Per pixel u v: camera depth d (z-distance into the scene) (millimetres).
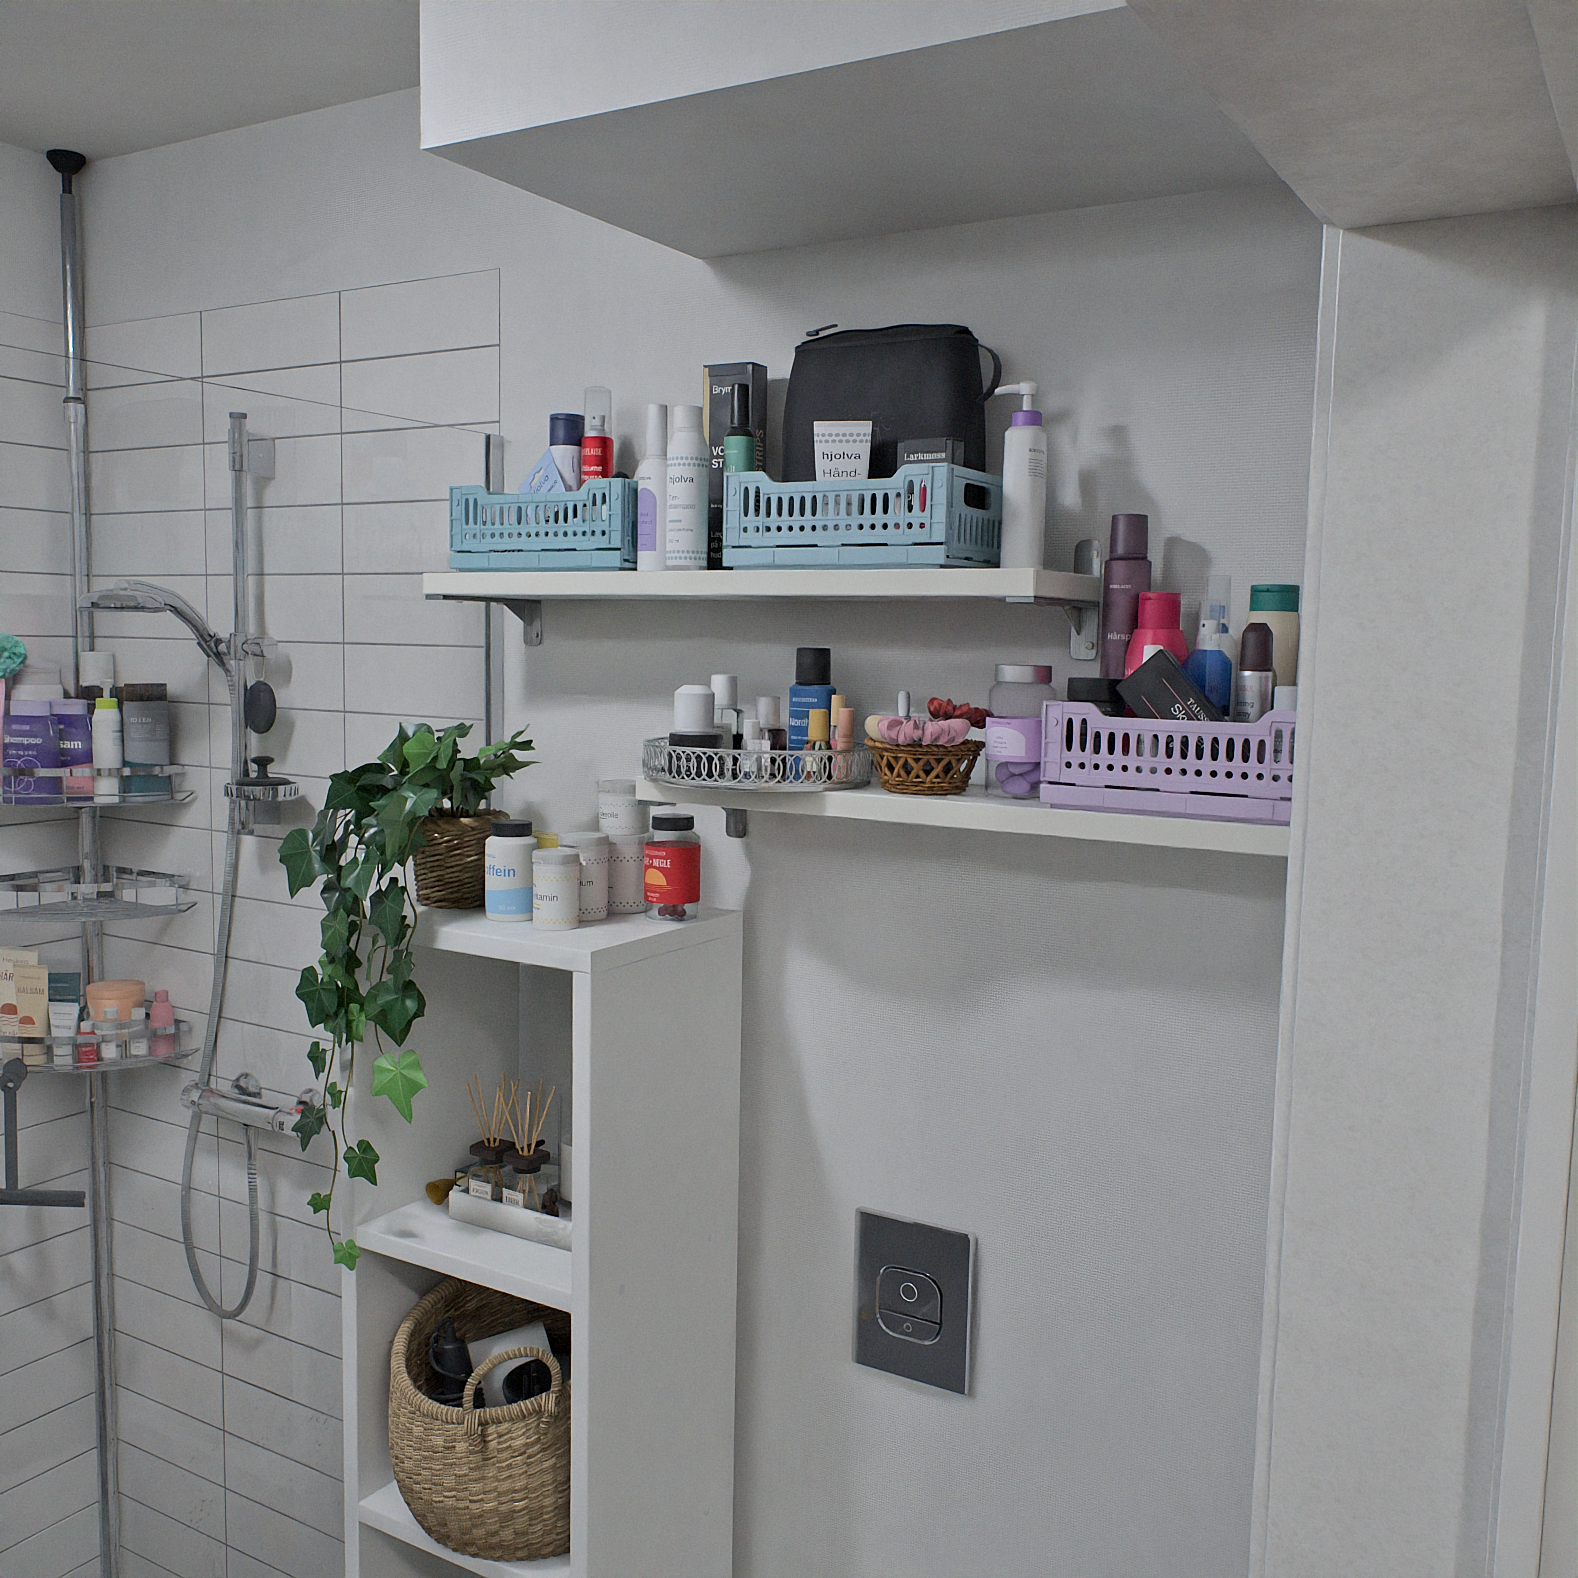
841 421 1611
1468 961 887
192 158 2321
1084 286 1615
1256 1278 1605
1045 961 1701
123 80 2075
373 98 2119
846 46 1216
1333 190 814
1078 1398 1723
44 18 1868
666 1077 1754
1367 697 904
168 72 2042
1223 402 1550
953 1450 1812
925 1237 1792
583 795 2025
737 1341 1966
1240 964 1587
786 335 1808
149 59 1996
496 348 2039
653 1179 1747
